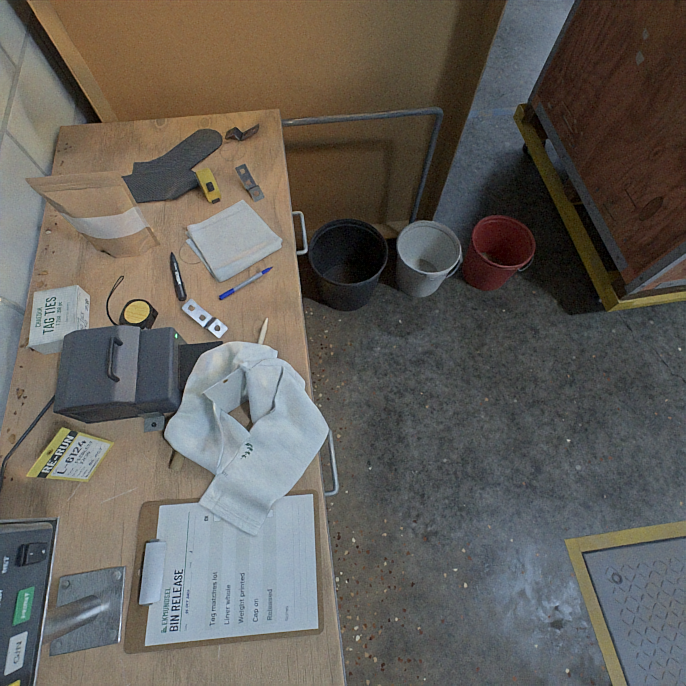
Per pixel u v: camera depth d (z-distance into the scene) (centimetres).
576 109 181.0
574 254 209.1
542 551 153.9
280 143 110.8
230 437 77.0
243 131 112.4
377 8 117.3
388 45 127.2
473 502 160.4
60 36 108.2
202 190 100.1
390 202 195.5
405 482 163.0
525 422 173.5
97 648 65.4
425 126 157.5
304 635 66.1
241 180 102.8
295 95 138.1
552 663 140.3
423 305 195.4
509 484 163.3
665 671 140.2
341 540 154.2
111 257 95.1
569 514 159.2
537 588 149.0
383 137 159.5
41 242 96.4
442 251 192.6
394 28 122.9
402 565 151.2
